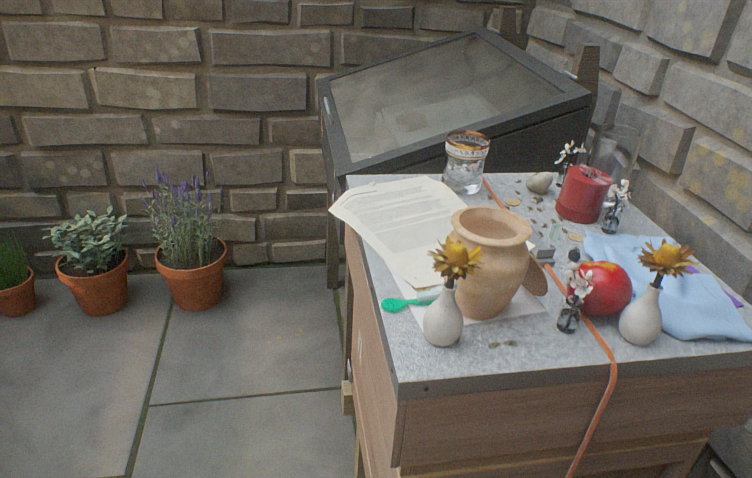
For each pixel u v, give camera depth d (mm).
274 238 2129
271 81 1787
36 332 1760
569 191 865
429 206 887
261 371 1687
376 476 875
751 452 998
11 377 1593
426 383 562
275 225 2089
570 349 615
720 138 1062
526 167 1195
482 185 975
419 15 1776
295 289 2057
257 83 1783
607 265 641
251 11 1659
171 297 1966
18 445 1404
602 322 662
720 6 1021
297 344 1802
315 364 1730
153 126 1809
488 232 669
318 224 2122
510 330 636
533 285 680
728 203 1028
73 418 1488
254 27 1702
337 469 1414
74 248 1848
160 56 1680
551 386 606
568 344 623
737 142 1005
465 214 634
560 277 739
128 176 1866
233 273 2115
